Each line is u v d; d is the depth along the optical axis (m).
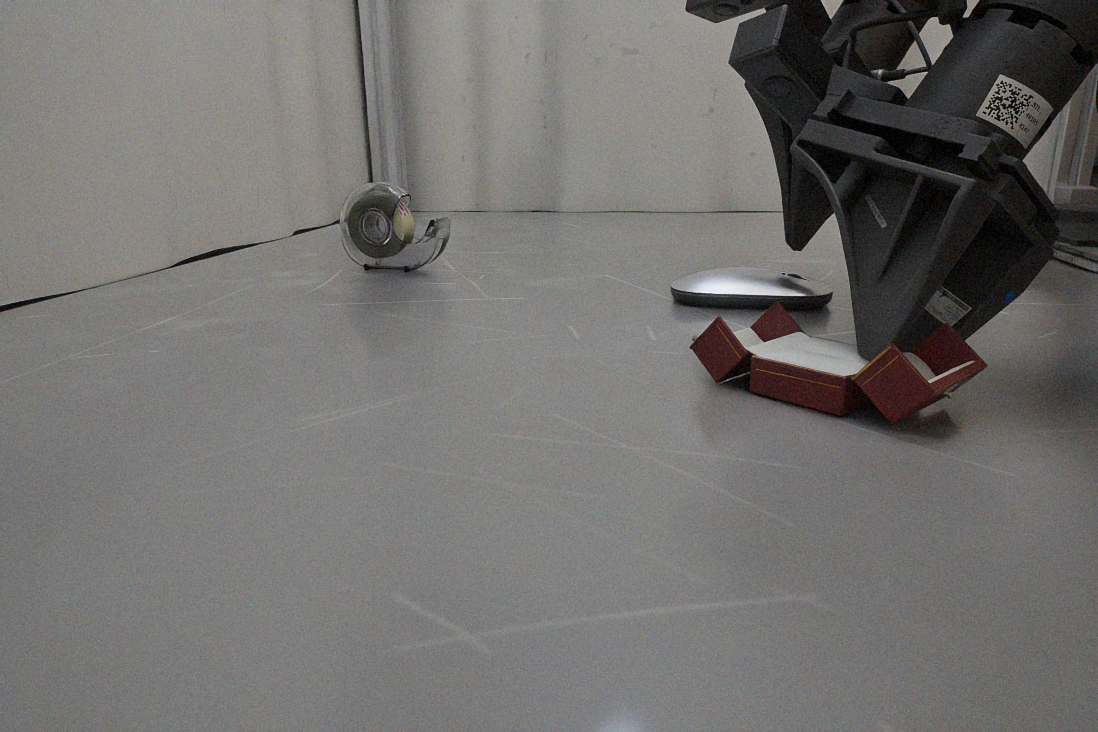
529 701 0.170
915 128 0.341
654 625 0.195
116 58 0.657
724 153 1.128
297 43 0.964
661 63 1.103
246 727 0.164
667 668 0.179
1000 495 0.261
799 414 0.335
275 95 0.908
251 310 0.547
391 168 1.156
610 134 1.144
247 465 0.292
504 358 0.424
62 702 0.173
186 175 0.775
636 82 1.121
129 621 0.201
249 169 0.861
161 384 0.388
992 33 0.342
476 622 0.197
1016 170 0.318
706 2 0.534
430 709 0.168
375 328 0.492
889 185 0.357
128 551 0.234
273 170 0.898
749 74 0.414
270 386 0.382
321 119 1.030
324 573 0.220
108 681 0.179
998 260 0.350
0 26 0.557
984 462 0.286
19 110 0.572
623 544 0.233
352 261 0.749
